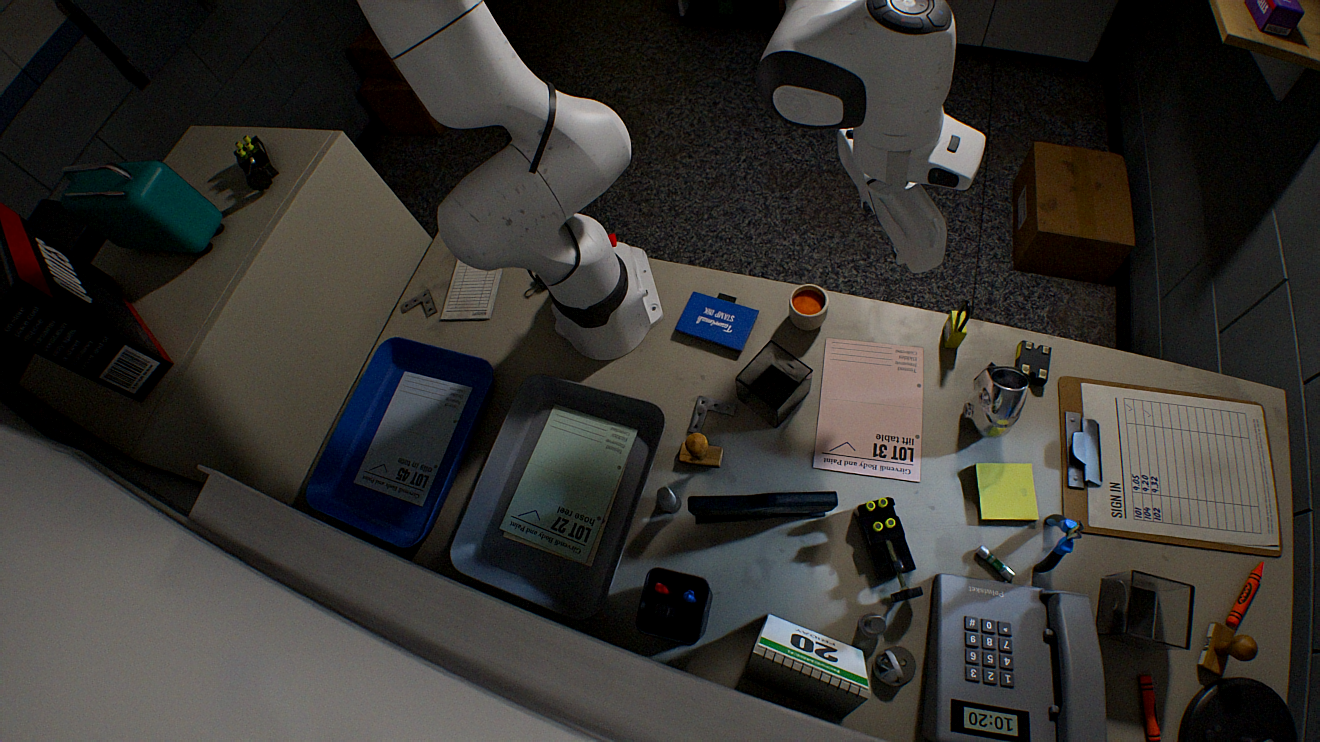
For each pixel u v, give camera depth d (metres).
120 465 0.617
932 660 0.651
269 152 0.902
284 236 0.839
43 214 1.157
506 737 0.251
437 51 0.501
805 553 0.753
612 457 0.848
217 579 0.308
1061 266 1.595
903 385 0.823
